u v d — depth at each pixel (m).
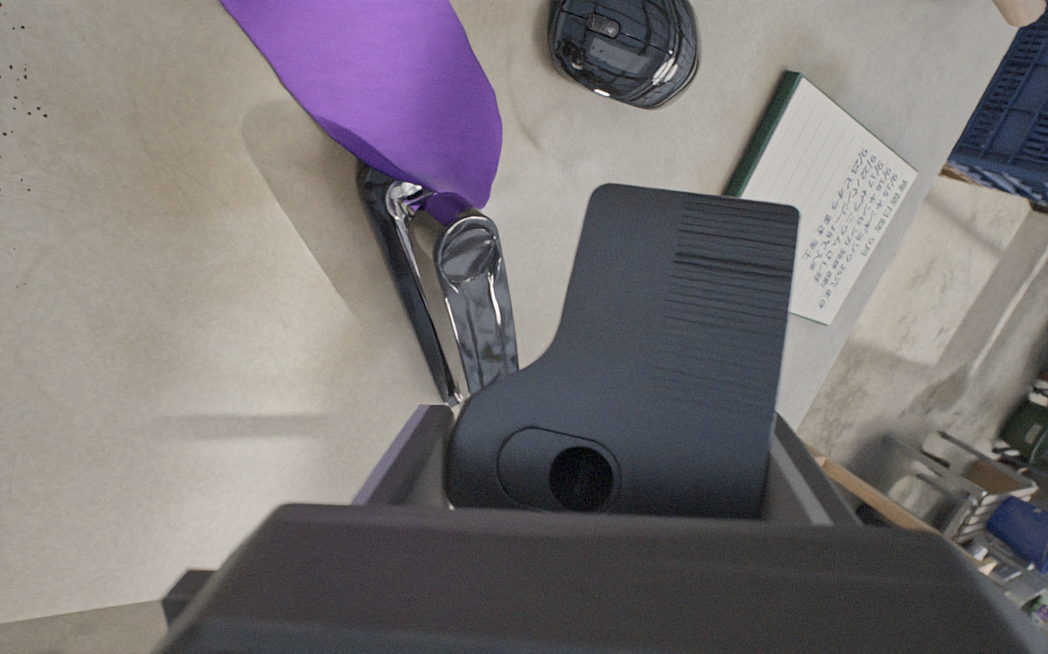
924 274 2.496
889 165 0.514
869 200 0.521
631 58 0.314
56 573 0.311
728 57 0.389
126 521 0.318
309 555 0.081
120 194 0.253
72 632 1.237
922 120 0.533
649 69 0.318
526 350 0.410
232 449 0.331
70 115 0.234
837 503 0.104
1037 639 0.073
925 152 0.558
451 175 0.312
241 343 0.307
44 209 0.243
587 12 0.304
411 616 0.071
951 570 0.073
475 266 0.268
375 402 0.365
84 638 1.257
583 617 0.070
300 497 0.368
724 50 0.385
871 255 0.589
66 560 0.310
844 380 2.542
